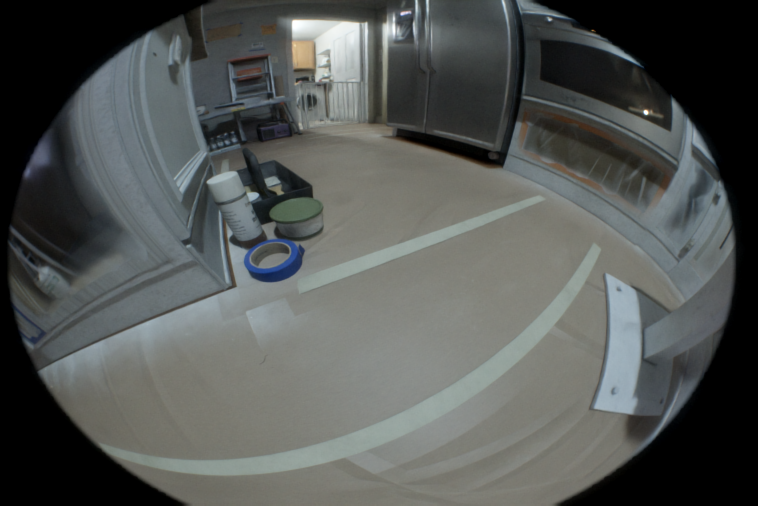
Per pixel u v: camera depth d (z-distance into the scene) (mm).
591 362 216
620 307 278
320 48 1950
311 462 139
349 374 255
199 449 112
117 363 185
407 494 89
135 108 79
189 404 179
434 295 357
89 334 180
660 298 272
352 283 378
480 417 190
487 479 91
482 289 363
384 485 108
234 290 360
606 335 249
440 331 305
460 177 767
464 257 426
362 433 184
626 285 322
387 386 241
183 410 166
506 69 432
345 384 243
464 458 137
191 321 300
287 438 169
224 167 1007
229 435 154
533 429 152
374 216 535
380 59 1489
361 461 146
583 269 389
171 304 309
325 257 425
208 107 1271
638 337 205
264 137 1566
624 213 485
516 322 306
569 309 312
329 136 1504
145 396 157
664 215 302
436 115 951
